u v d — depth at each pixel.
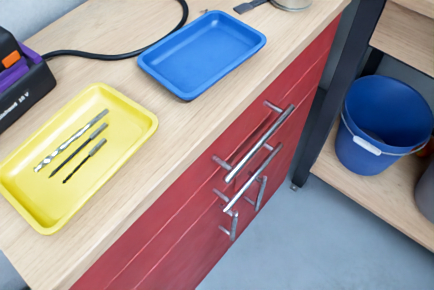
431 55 0.590
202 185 0.509
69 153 0.374
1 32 0.351
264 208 1.240
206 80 0.430
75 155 0.372
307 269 1.109
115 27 0.504
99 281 0.397
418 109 1.013
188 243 0.632
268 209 1.237
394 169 1.133
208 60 0.450
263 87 0.452
